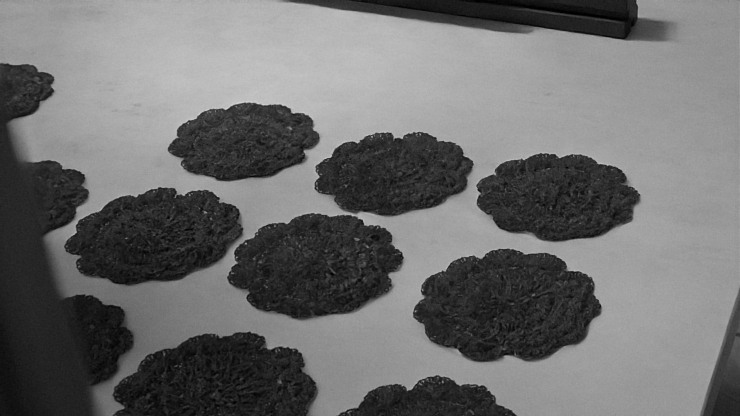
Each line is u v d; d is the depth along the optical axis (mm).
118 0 1080
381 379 657
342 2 1073
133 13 1057
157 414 631
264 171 832
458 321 695
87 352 676
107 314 704
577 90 933
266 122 890
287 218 788
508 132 880
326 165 839
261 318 702
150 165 844
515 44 1001
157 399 642
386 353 675
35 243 104
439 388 646
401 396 642
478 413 630
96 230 774
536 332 686
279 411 634
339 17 1047
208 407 635
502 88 936
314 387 649
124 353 676
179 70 965
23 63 977
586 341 683
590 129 882
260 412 634
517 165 834
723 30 1021
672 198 805
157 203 799
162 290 724
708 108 908
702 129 881
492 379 656
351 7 1064
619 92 930
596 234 766
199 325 697
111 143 870
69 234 774
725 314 702
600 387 651
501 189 811
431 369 664
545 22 1022
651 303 711
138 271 735
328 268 736
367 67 967
